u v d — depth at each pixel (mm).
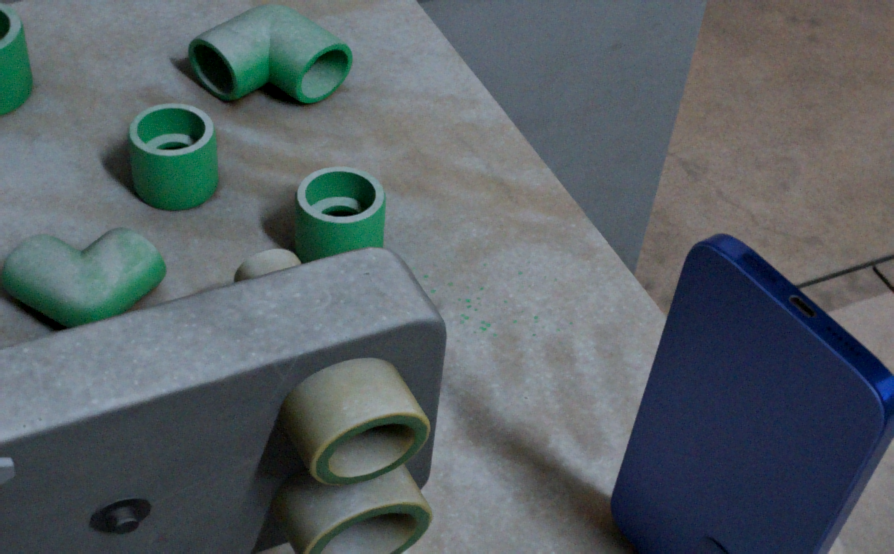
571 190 1105
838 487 422
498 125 684
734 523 477
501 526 544
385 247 630
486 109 691
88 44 705
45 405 364
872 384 391
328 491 416
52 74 690
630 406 583
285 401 392
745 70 1934
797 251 1726
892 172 1824
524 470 560
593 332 606
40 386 368
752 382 434
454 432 570
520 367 592
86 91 683
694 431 472
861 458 407
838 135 1862
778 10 2022
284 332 383
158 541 421
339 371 388
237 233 631
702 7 1006
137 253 585
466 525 543
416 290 400
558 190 659
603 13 970
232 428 393
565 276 626
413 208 646
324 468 387
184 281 612
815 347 402
